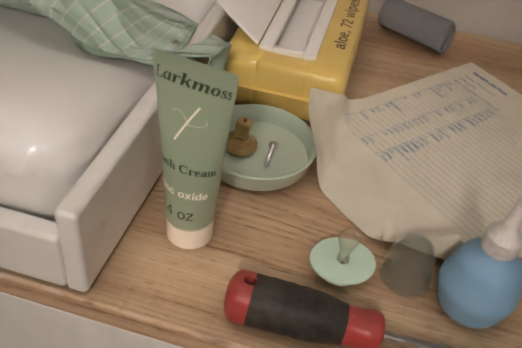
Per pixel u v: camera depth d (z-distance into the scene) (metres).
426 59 0.669
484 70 0.663
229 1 0.535
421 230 0.471
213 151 0.378
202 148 0.377
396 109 0.590
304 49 0.583
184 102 0.366
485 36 0.747
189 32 0.505
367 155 0.533
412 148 0.547
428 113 0.590
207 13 0.543
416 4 0.745
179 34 0.499
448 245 0.423
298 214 0.472
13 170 0.369
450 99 0.613
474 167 0.535
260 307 0.371
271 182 0.472
